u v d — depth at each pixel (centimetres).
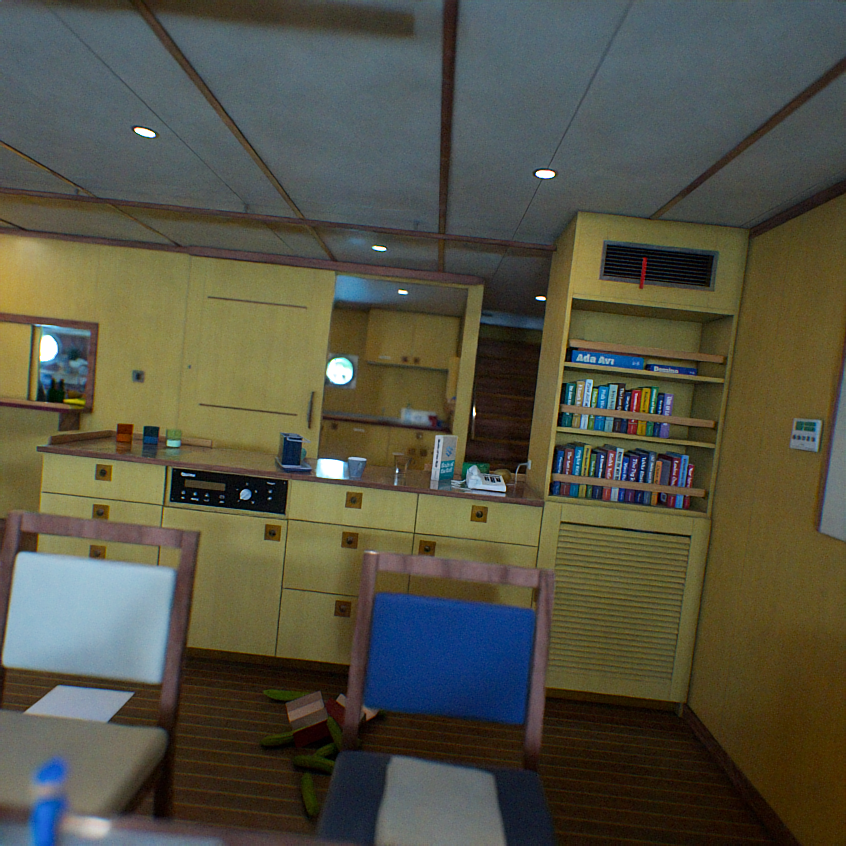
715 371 250.0
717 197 208.2
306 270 390.3
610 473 248.7
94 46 151.9
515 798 118.3
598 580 245.7
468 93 155.2
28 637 131.7
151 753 121.5
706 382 248.8
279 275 390.8
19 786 107.0
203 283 392.0
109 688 224.4
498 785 121.7
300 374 394.5
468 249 320.1
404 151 197.5
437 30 129.6
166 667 131.6
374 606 132.1
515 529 244.1
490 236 289.7
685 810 190.1
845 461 167.5
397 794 113.7
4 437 404.8
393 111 169.8
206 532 246.4
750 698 202.8
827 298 185.0
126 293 397.4
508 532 244.2
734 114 151.3
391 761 123.9
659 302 239.5
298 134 193.0
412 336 599.6
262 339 393.5
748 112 149.6
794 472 192.0
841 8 109.7
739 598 216.3
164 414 401.9
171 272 396.1
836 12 110.9
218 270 391.3
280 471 245.1
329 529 245.4
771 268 218.9
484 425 512.1
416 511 246.3
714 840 177.9
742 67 131.1
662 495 254.7
